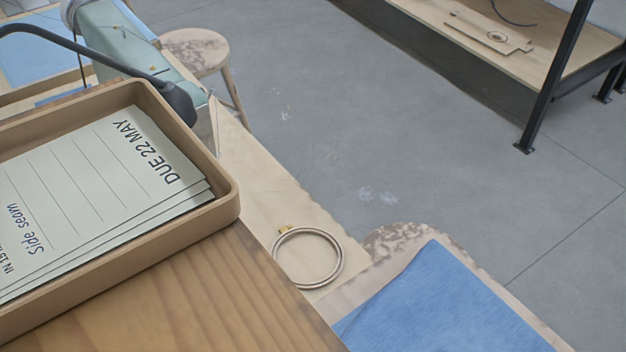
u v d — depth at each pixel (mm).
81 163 268
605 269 1880
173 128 282
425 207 2071
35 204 249
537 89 2116
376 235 1348
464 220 2028
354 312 737
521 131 2387
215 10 3093
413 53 2807
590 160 2263
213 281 228
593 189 2147
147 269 232
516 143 2326
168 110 276
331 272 953
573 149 2309
